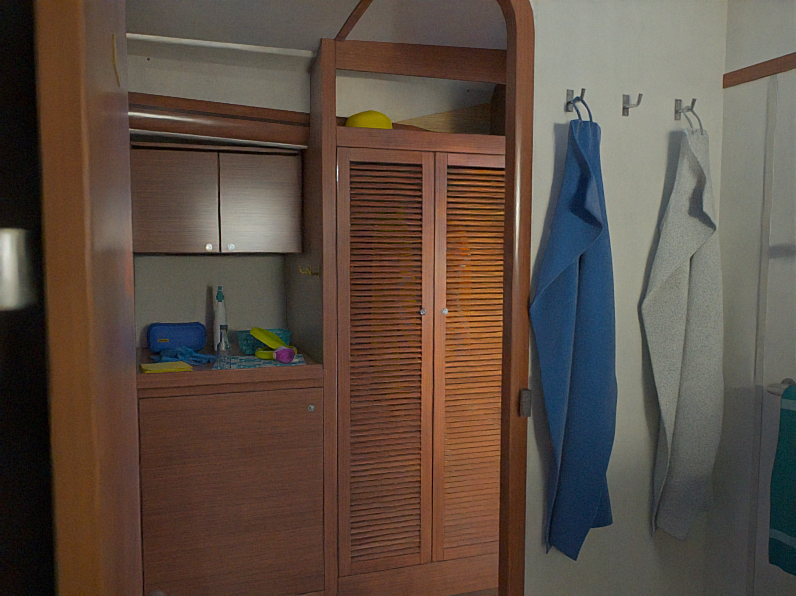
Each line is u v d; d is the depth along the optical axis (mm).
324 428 2387
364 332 2419
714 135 1679
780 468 1443
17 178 679
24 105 720
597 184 1475
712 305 1571
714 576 1743
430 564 2561
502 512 1596
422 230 2446
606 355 1480
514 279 1522
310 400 2362
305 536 2395
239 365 2440
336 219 2351
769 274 1562
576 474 1510
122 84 986
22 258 330
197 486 2261
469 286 2523
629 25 1576
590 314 1478
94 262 472
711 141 1677
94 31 521
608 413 1492
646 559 1714
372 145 2362
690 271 1594
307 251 2652
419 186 2436
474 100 2854
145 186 2521
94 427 460
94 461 462
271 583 2369
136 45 2211
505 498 1580
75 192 445
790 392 1419
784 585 1543
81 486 460
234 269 3078
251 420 2302
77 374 454
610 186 1594
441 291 2488
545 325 1517
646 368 1668
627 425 1663
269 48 2337
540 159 1529
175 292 2938
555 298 1503
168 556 2249
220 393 2267
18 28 700
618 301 1626
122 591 688
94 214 481
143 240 2533
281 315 3170
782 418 1436
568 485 1522
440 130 2824
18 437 656
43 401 786
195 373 2214
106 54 653
